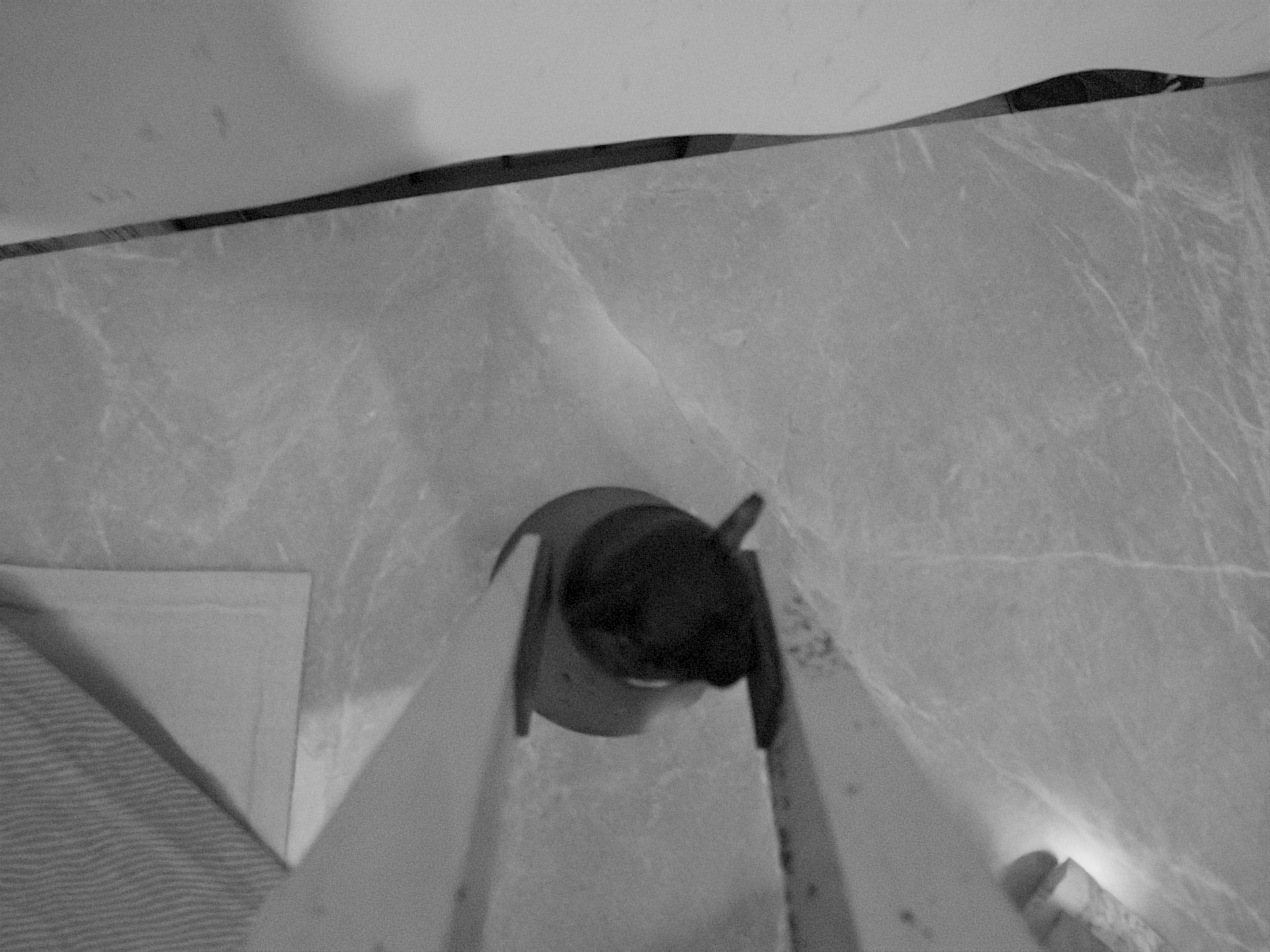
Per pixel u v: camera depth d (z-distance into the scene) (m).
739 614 0.108
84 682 0.167
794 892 0.093
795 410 0.200
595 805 0.176
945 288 0.212
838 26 0.176
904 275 0.211
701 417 0.197
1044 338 0.213
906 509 0.198
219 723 0.169
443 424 0.188
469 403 0.190
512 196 0.202
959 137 0.222
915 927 0.071
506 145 0.200
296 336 0.188
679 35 0.174
